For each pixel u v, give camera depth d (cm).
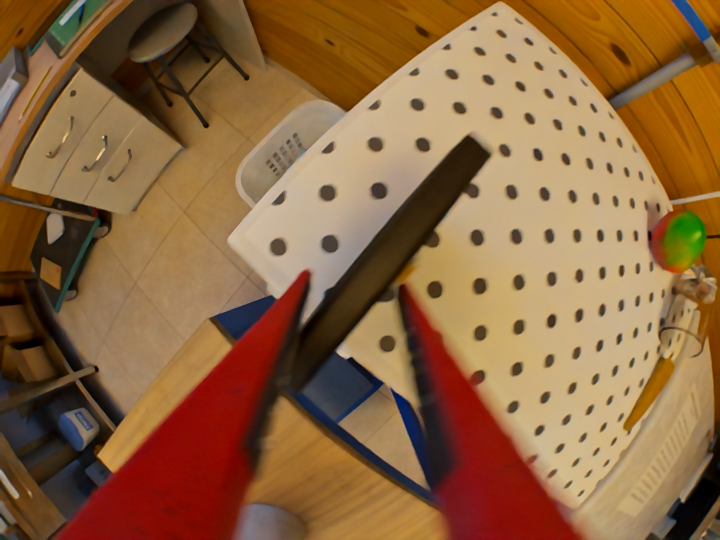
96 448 75.0
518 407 21.8
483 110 21.8
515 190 21.9
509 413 21.7
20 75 24.0
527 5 24.3
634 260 22.9
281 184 21.0
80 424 69.6
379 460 28.2
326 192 21.0
